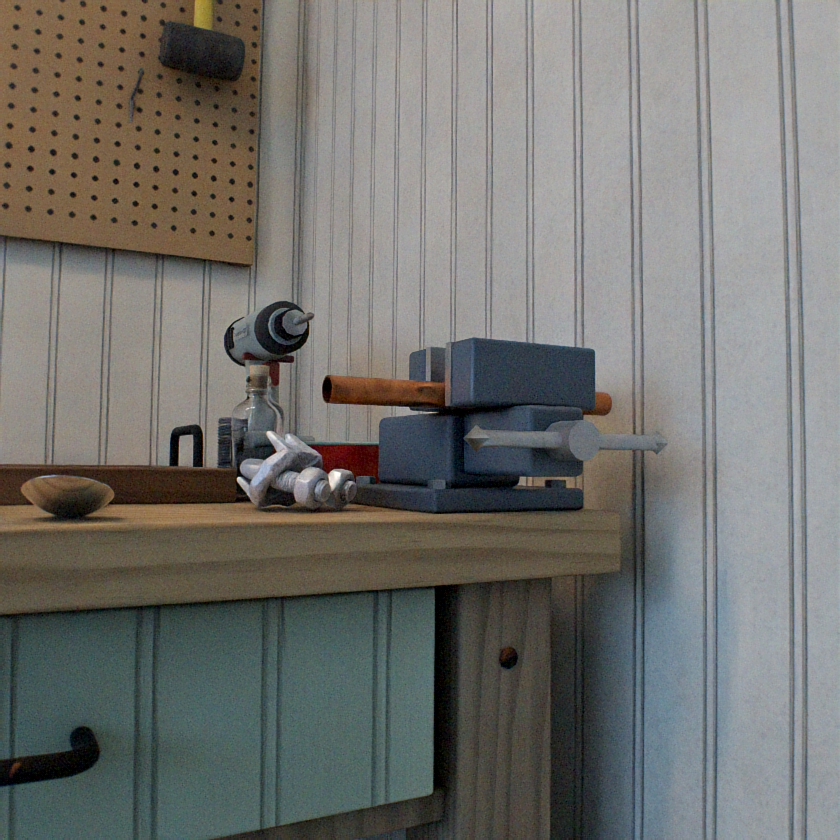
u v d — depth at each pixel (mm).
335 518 426
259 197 1163
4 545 347
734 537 496
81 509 392
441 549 449
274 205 1174
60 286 1032
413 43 902
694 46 537
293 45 1198
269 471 473
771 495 474
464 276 788
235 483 570
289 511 481
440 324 826
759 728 474
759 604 478
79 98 1032
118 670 393
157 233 1072
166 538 380
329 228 1103
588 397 496
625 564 579
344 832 462
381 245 956
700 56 532
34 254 1019
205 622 414
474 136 781
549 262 670
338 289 1067
